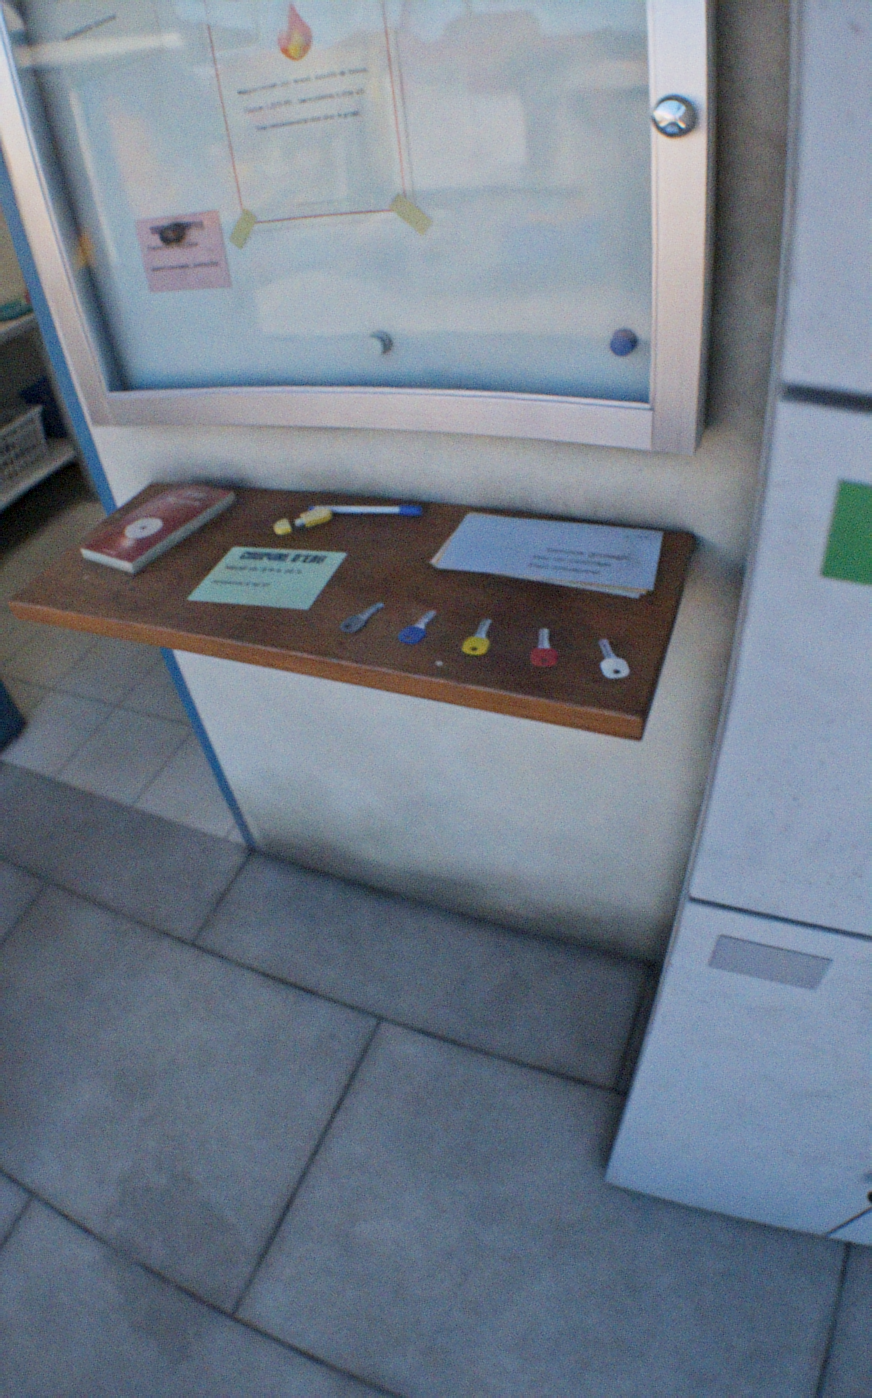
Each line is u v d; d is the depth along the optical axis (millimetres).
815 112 187
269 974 1484
